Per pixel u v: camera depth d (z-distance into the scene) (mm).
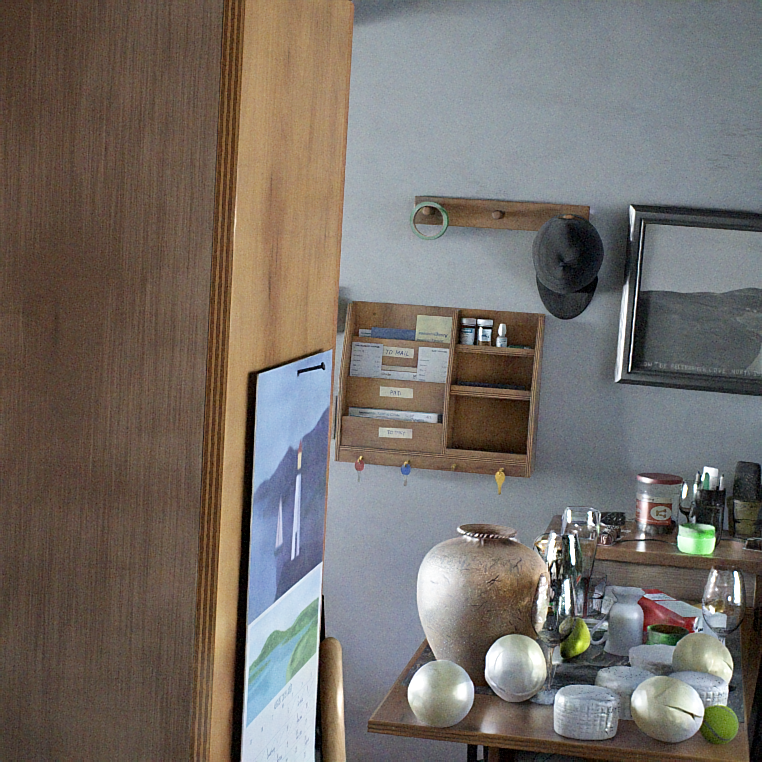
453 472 4346
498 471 4204
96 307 1380
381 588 4411
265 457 1463
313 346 1654
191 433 1374
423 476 4362
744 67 4116
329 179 1667
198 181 1354
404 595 4401
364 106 4302
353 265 4346
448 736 2849
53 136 1373
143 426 1382
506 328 4280
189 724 1398
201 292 1362
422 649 3348
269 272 1468
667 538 4064
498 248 4271
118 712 1409
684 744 2836
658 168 4177
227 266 1356
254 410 1454
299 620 1635
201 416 1371
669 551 3908
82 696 1414
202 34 1342
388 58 4279
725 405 4199
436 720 2814
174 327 1369
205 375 1368
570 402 4272
